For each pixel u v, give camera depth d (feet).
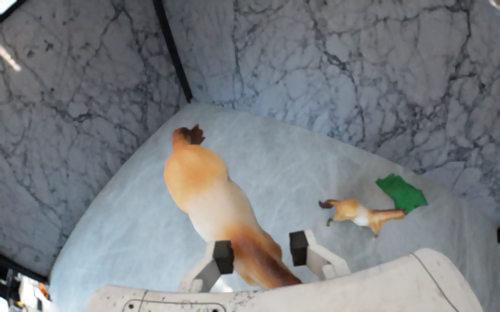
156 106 2.762
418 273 0.204
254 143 2.480
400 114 1.575
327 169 2.123
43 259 1.528
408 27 0.886
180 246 1.805
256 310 0.222
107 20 1.355
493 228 1.170
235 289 1.527
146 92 2.483
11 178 0.976
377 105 1.681
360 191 1.910
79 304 1.403
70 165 1.803
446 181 1.652
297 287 0.249
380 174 1.993
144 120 2.674
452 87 0.963
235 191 0.481
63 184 1.764
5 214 0.907
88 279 1.606
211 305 0.235
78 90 1.540
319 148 2.313
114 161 2.455
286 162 2.245
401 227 1.603
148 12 1.761
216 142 2.580
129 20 1.615
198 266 0.339
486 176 1.120
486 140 0.931
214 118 2.907
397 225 1.624
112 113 2.136
